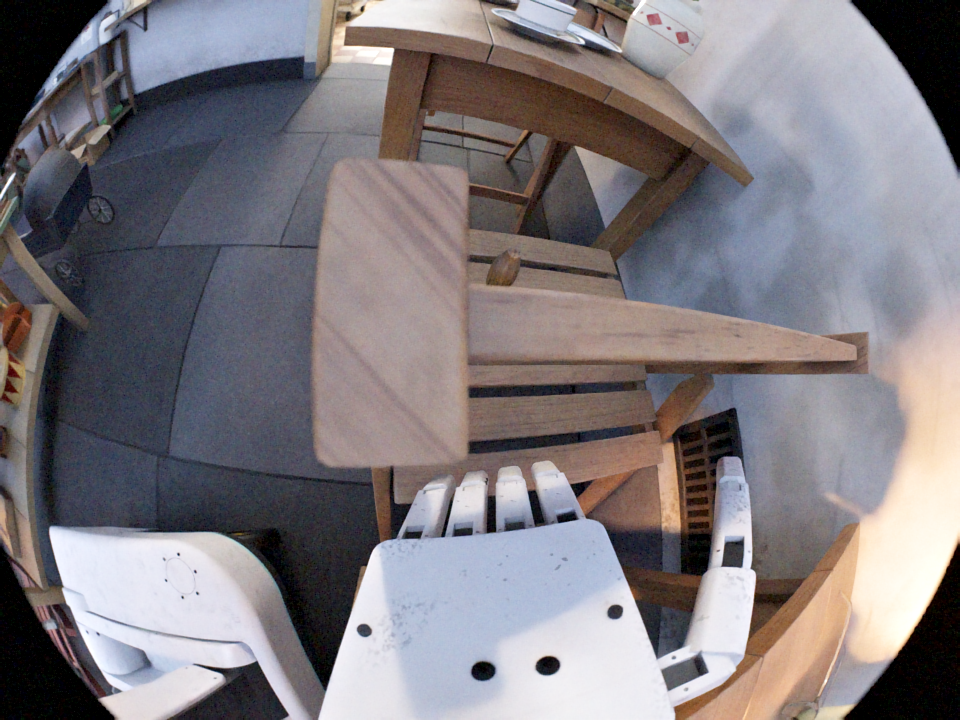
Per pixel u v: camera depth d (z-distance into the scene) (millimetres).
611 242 645
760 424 401
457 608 75
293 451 708
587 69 293
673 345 73
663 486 596
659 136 403
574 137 428
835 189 237
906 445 133
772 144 333
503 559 91
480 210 1163
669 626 461
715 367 360
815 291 307
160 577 239
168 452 590
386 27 218
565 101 369
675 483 565
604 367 460
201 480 599
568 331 64
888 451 163
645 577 452
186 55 775
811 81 192
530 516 124
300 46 1080
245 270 829
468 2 369
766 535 338
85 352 537
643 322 70
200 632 229
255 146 1014
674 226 609
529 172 1348
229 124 1029
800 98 234
